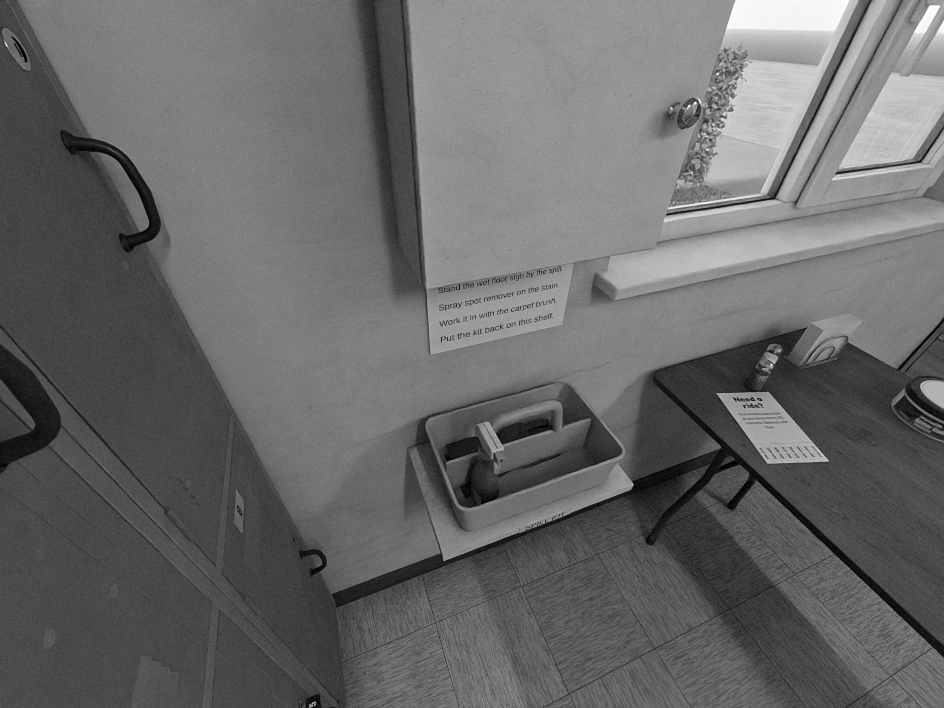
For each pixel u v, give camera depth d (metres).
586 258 0.601
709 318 1.087
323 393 0.770
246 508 0.639
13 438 0.229
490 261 0.543
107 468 0.329
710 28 0.459
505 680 1.177
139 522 0.354
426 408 0.900
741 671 1.201
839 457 0.898
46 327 0.298
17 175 0.305
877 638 1.270
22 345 0.272
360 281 0.658
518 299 0.797
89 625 0.272
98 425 0.330
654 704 1.140
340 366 0.746
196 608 0.416
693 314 1.050
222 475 0.572
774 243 0.954
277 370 0.703
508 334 0.845
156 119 0.452
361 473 0.955
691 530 1.533
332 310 0.672
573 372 1.015
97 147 0.388
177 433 0.465
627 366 1.085
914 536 0.761
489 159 0.459
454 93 0.406
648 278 0.815
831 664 1.217
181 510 0.433
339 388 0.777
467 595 1.350
